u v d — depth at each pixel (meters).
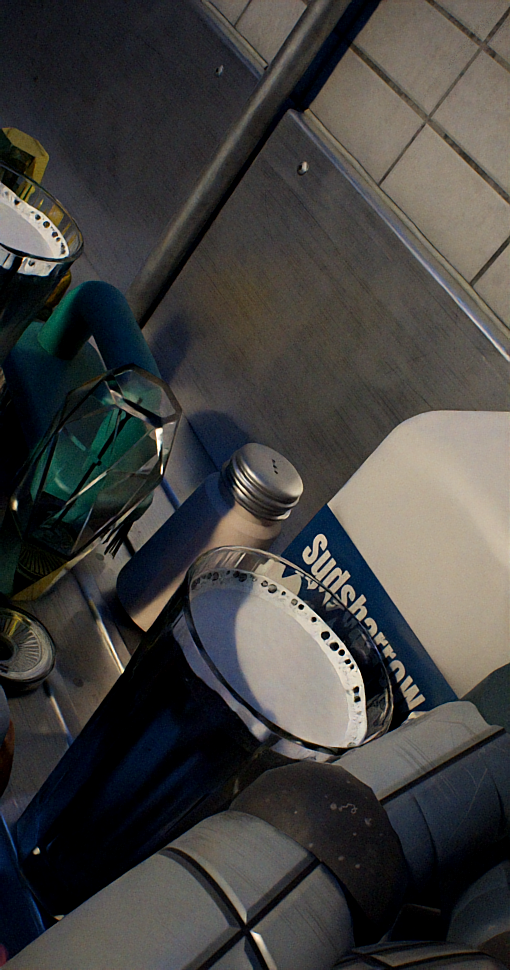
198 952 0.089
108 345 0.500
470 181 0.560
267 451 0.473
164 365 0.702
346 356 0.586
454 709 0.126
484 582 0.328
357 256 0.585
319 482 0.594
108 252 0.757
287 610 0.356
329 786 0.110
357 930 0.105
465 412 0.361
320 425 0.596
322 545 0.377
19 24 0.871
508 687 0.128
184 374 0.686
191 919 0.092
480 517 0.333
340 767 0.116
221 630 0.326
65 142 0.807
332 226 0.600
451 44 0.575
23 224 0.458
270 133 0.674
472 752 0.119
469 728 0.122
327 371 0.595
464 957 0.098
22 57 0.864
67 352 0.557
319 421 0.597
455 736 0.121
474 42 0.564
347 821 0.108
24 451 0.525
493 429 0.349
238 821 0.106
